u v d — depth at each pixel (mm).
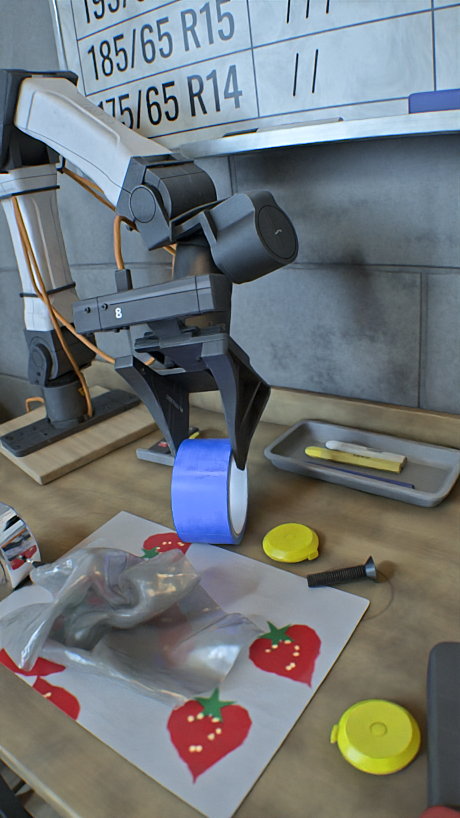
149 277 754
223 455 459
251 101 547
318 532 498
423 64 439
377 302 577
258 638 389
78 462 658
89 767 303
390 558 453
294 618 403
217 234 455
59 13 635
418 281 542
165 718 332
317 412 666
